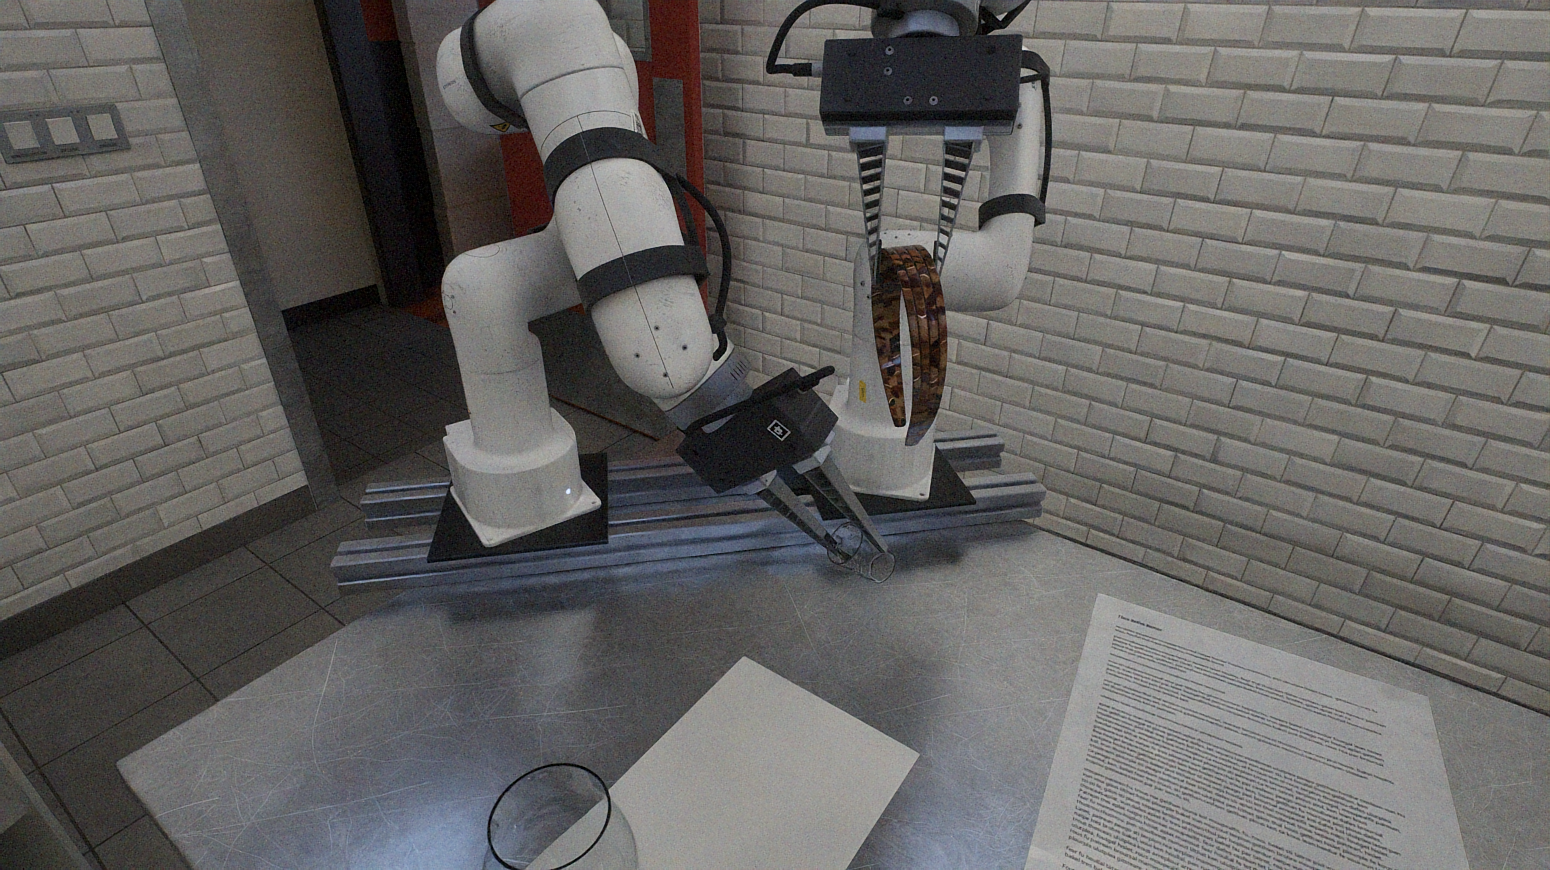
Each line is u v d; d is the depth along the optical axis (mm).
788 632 756
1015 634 757
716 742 645
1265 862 562
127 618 2019
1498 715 679
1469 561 1659
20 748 1676
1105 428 2013
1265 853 567
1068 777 620
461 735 649
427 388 3178
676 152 2228
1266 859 563
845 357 2412
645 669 714
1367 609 1816
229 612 2043
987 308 793
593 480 900
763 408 576
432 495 881
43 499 1870
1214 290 1738
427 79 3758
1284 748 646
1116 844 572
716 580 821
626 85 554
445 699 681
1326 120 1506
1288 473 1799
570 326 2842
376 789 605
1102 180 1782
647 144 541
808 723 663
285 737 645
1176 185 1699
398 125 3830
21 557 1868
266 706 673
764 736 651
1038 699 688
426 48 3711
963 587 816
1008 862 560
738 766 625
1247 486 1864
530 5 517
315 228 3657
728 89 2273
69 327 1814
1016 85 537
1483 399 1536
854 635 754
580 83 528
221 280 2039
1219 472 1889
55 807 1558
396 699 681
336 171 3658
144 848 1487
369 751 635
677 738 648
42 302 1762
